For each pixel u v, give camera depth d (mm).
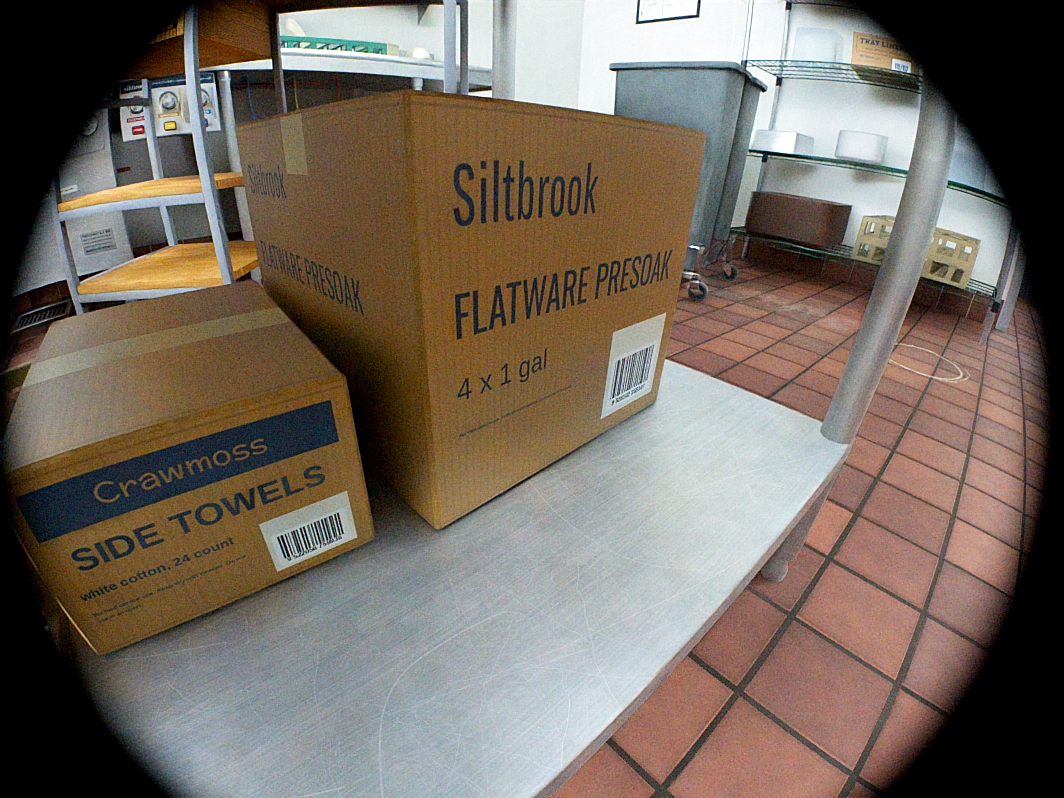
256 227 462
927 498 808
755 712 478
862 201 2217
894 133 1981
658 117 1644
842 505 794
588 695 264
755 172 2588
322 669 269
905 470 887
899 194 2071
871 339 452
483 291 308
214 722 232
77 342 328
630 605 321
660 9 2617
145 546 248
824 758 427
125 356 305
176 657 263
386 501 405
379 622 301
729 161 1809
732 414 563
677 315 1700
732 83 1485
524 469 429
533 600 322
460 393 330
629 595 328
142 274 1079
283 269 437
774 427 540
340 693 257
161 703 235
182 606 278
